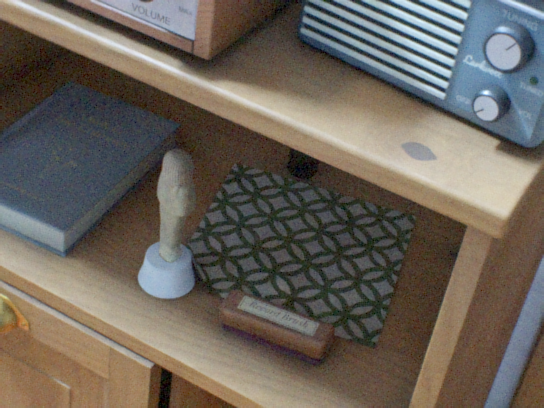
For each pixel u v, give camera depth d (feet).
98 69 4.127
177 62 2.374
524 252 2.984
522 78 2.189
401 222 3.621
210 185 3.643
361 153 2.202
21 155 3.455
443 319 2.370
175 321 3.105
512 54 2.123
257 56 2.444
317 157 2.264
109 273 3.227
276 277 3.313
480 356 3.090
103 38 2.415
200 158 3.759
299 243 3.457
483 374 3.483
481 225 2.136
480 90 2.227
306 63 2.450
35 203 3.275
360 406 2.945
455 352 2.433
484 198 2.127
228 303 3.060
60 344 3.211
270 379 2.978
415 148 2.235
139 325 3.072
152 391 3.129
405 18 2.282
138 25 2.380
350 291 3.310
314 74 2.416
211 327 3.106
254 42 2.493
